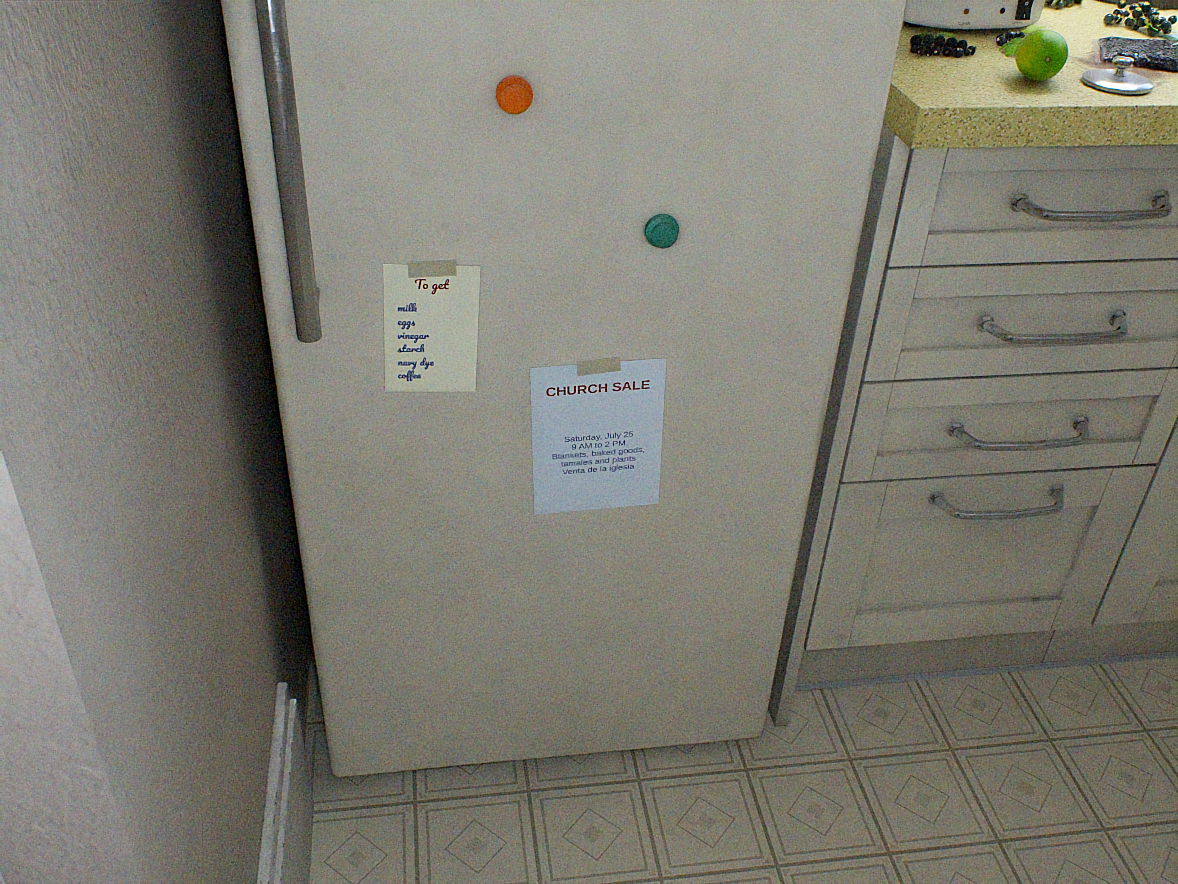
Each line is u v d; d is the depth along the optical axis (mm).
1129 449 1386
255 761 1139
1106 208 1188
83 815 650
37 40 582
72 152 632
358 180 986
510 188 1011
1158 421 1366
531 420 1162
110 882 689
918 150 1108
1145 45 1203
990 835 1463
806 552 1419
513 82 948
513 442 1175
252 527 1199
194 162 986
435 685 1368
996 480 1383
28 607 556
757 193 1050
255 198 983
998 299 1235
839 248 1098
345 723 1383
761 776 1525
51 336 579
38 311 561
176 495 846
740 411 1195
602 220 1043
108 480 669
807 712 1622
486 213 1022
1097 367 1302
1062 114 1065
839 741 1580
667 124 998
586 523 1254
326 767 1508
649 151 1010
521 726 1435
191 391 921
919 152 1109
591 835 1438
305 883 1326
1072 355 1287
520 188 1013
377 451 1156
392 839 1421
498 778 1504
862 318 1213
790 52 977
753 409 1197
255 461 1245
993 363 1276
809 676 1643
